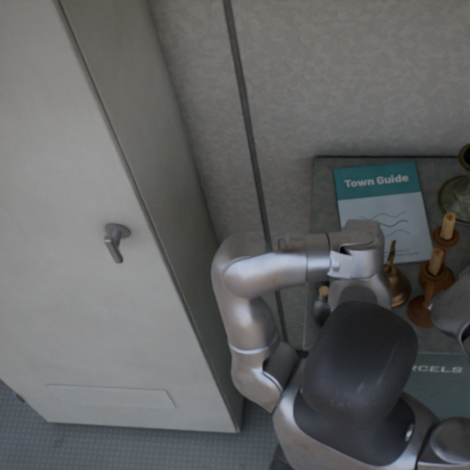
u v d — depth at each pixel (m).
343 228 0.951
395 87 1.223
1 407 2.237
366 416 0.788
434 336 1.174
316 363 0.806
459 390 1.300
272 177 1.472
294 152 1.397
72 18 0.821
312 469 1.048
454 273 1.228
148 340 1.541
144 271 1.276
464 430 0.923
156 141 1.172
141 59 1.083
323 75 1.214
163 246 1.229
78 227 1.168
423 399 1.356
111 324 1.487
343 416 0.795
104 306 1.415
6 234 1.209
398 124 1.301
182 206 1.355
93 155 0.999
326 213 1.319
